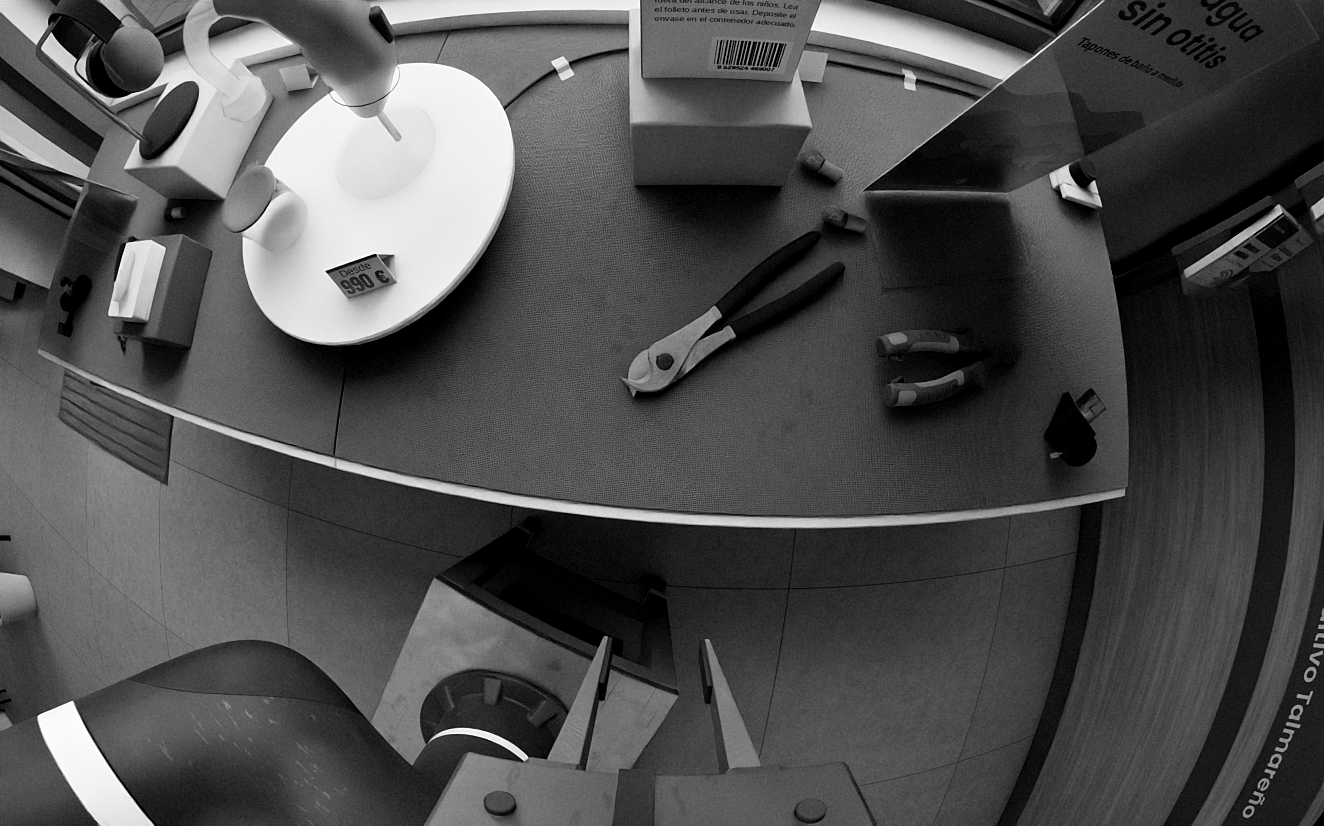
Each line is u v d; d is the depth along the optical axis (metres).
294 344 0.420
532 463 0.390
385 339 0.420
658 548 0.915
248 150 0.491
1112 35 0.146
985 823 0.612
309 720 0.164
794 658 0.839
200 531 0.900
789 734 0.784
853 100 0.484
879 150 0.466
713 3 0.290
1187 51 0.128
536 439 0.396
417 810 0.155
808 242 0.423
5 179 0.674
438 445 0.394
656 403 0.402
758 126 0.359
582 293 0.428
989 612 0.833
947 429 0.389
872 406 0.397
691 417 0.399
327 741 0.160
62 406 0.979
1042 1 1.400
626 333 0.418
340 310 0.372
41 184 0.787
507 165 0.404
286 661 0.194
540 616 0.639
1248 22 0.075
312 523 0.922
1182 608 0.428
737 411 0.399
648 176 0.437
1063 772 0.506
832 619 0.860
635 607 0.702
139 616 0.799
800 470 0.385
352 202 0.400
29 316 1.095
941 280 0.426
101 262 0.461
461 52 0.512
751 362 0.410
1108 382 0.391
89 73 0.258
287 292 0.378
